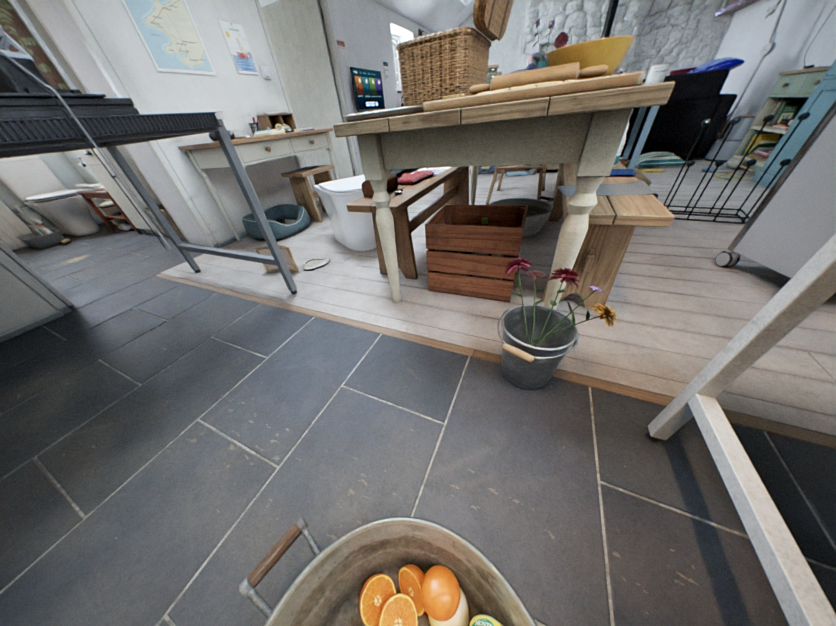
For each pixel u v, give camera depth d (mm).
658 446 665
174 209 2172
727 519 542
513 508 592
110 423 886
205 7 1847
